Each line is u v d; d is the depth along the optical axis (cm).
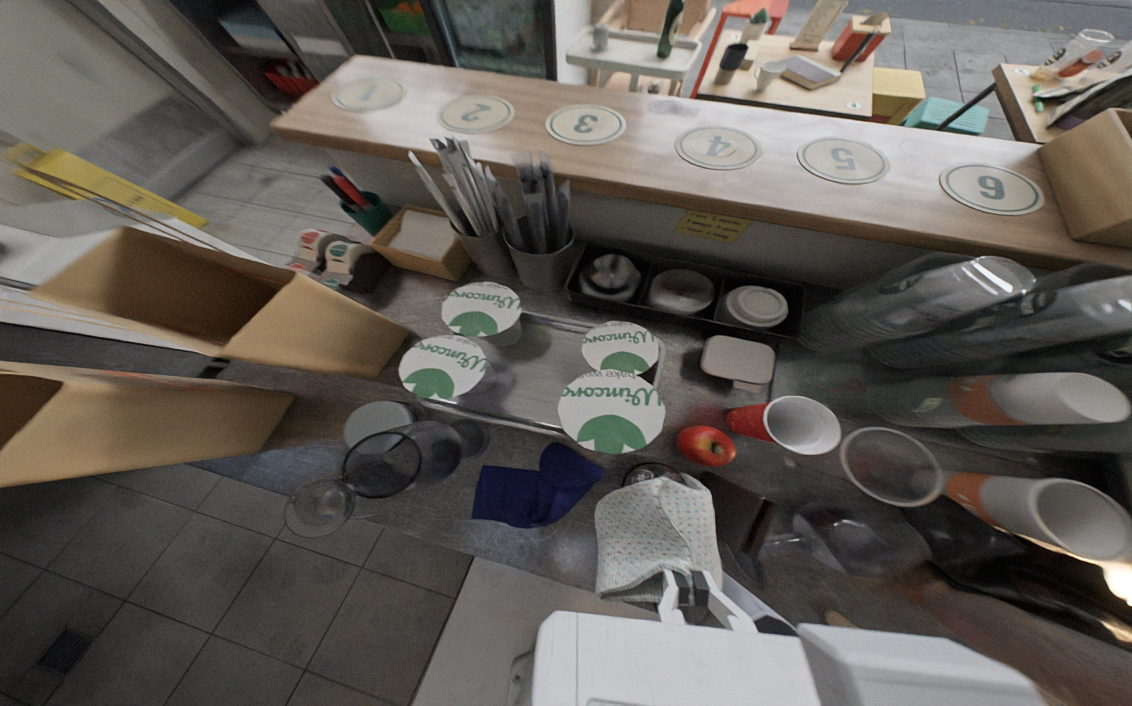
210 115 179.3
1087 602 27.0
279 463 38.7
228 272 38.7
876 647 6.1
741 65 103.4
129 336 97.5
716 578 23.1
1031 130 89.6
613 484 37.3
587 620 16.0
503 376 42.7
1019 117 93.6
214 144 186.5
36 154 130.0
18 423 28.1
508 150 36.1
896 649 6.1
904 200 32.1
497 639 44.9
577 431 24.5
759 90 98.8
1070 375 26.1
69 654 98.0
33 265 79.7
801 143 36.0
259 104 191.6
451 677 43.3
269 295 44.3
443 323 46.5
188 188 183.7
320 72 159.1
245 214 174.6
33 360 83.4
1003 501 28.5
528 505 35.8
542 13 110.9
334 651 97.5
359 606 102.0
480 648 44.5
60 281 27.5
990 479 30.6
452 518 36.0
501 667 43.6
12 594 104.5
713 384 42.2
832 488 36.8
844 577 33.3
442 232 45.8
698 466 38.0
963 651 6.2
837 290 48.0
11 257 79.9
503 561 34.3
